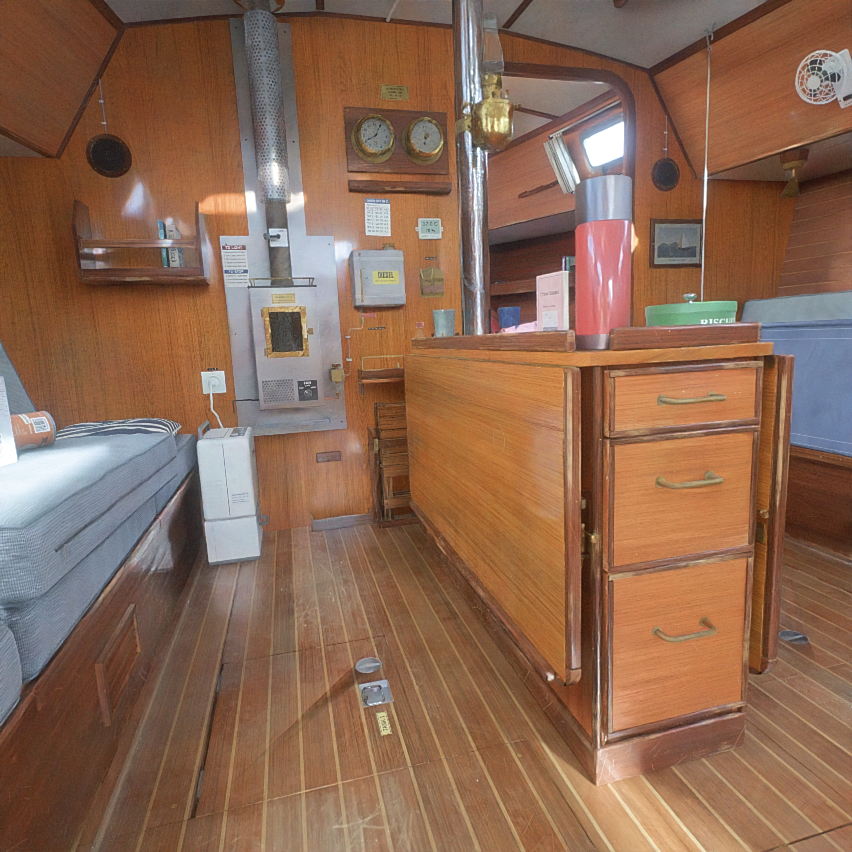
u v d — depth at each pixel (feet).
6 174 6.109
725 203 8.456
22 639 2.348
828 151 7.245
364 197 7.103
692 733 3.120
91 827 2.894
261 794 3.059
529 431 3.057
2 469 3.153
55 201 6.260
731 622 3.051
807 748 3.211
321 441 7.400
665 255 8.303
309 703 3.815
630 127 7.864
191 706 3.837
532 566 3.168
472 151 5.275
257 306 6.329
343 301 7.218
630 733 2.961
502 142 4.808
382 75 6.953
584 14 6.820
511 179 11.074
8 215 6.166
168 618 4.987
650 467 2.776
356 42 6.824
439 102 7.175
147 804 3.025
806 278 8.519
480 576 4.115
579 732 3.136
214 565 6.307
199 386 6.918
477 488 4.015
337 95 6.853
